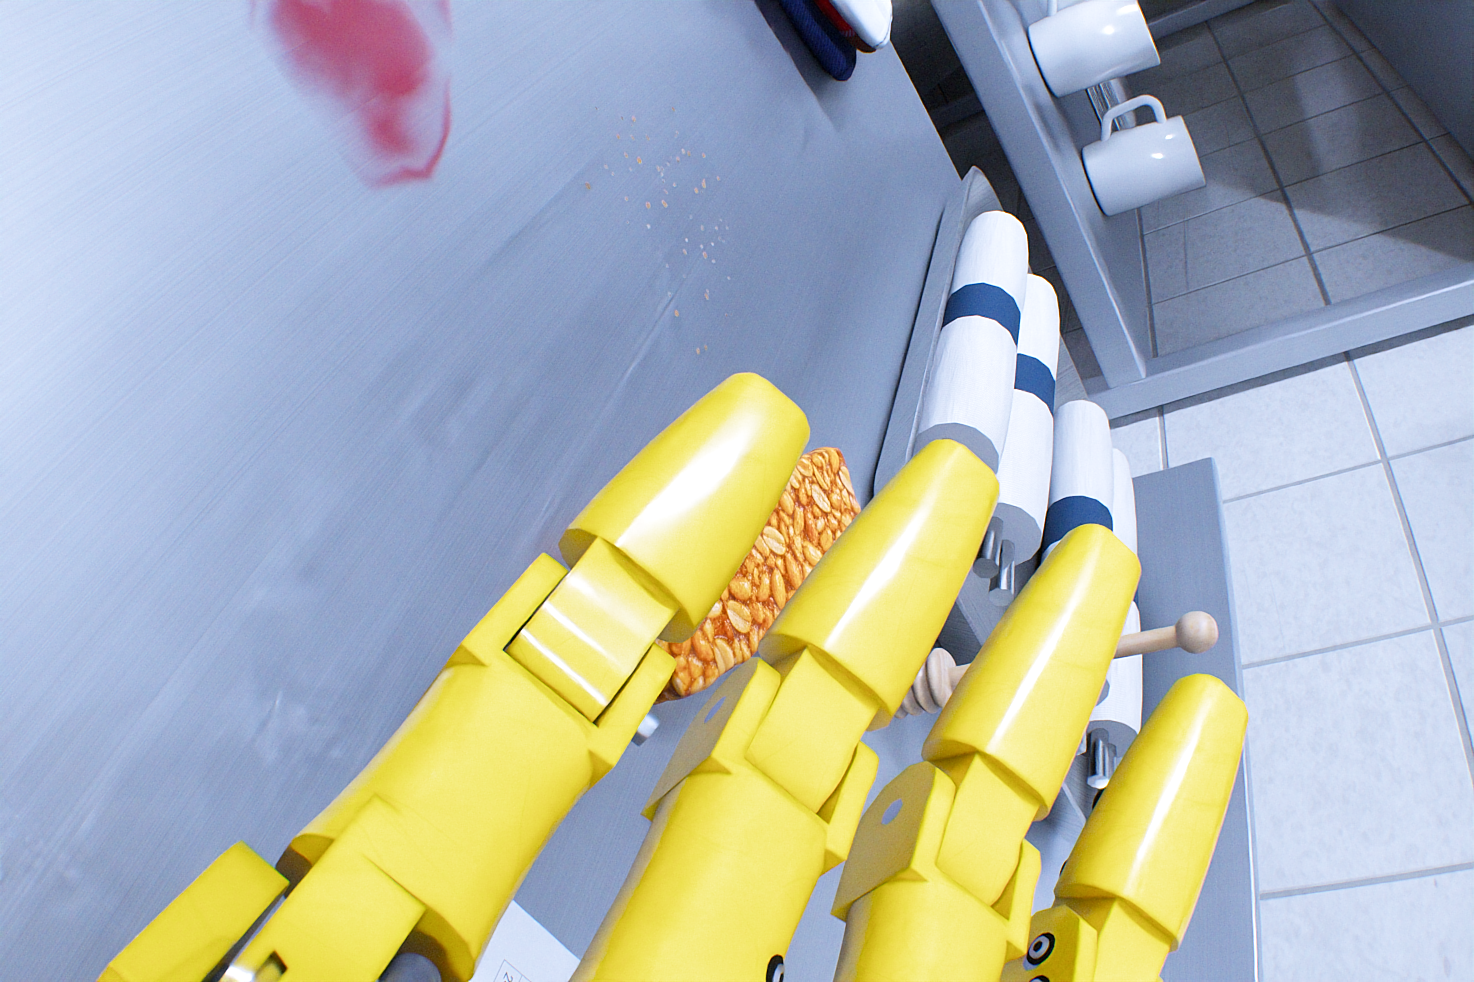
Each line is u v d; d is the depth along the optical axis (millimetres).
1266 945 434
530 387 228
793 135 395
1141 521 668
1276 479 657
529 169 247
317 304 182
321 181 189
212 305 163
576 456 236
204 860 139
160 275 155
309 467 173
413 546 189
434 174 217
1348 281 772
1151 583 621
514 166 242
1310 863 451
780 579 272
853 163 444
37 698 124
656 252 287
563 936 195
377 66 207
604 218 270
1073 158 750
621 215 277
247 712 151
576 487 234
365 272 194
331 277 186
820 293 377
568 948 195
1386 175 856
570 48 275
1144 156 757
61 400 136
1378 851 435
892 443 366
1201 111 1176
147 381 149
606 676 78
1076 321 953
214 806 142
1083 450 539
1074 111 840
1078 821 416
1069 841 439
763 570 266
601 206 270
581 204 262
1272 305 804
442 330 209
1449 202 774
